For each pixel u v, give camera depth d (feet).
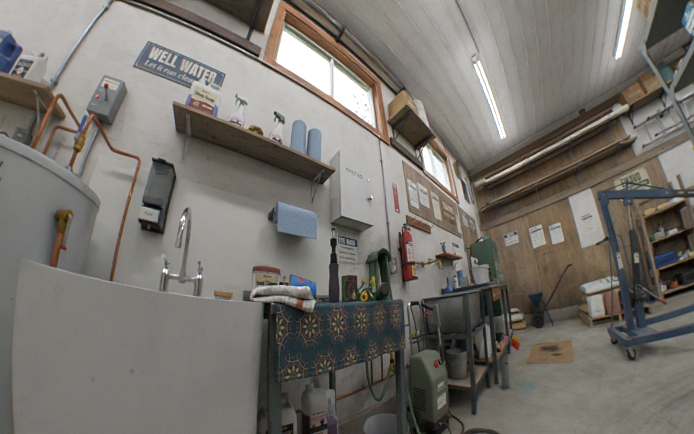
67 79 1.646
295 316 1.582
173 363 0.973
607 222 3.919
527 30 6.299
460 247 10.759
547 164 11.052
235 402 1.161
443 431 3.739
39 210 0.766
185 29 3.407
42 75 1.206
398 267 6.242
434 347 6.626
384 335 2.193
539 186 11.168
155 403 0.837
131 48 2.538
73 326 0.605
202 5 3.799
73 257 1.145
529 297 10.300
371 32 7.756
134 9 2.604
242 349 1.286
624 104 5.816
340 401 3.845
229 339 1.245
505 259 13.298
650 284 4.338
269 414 1.300
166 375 0.927
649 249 4.318
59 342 0.524
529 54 7.215
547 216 10.836
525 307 11.363
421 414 3.996
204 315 1.173
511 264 12.823
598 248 7.544
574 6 4.539
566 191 9.692
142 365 0.845
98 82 2.066
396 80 9.010
